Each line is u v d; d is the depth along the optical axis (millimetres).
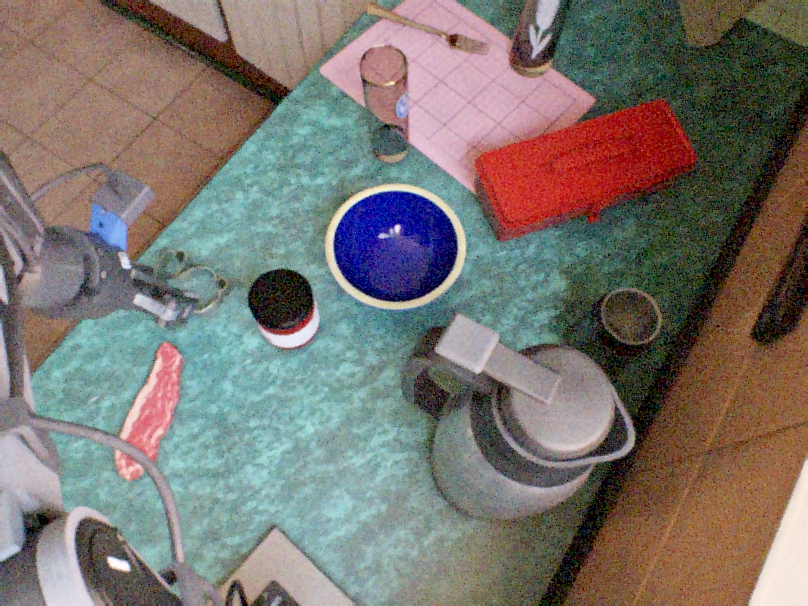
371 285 703
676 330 712
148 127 1864
